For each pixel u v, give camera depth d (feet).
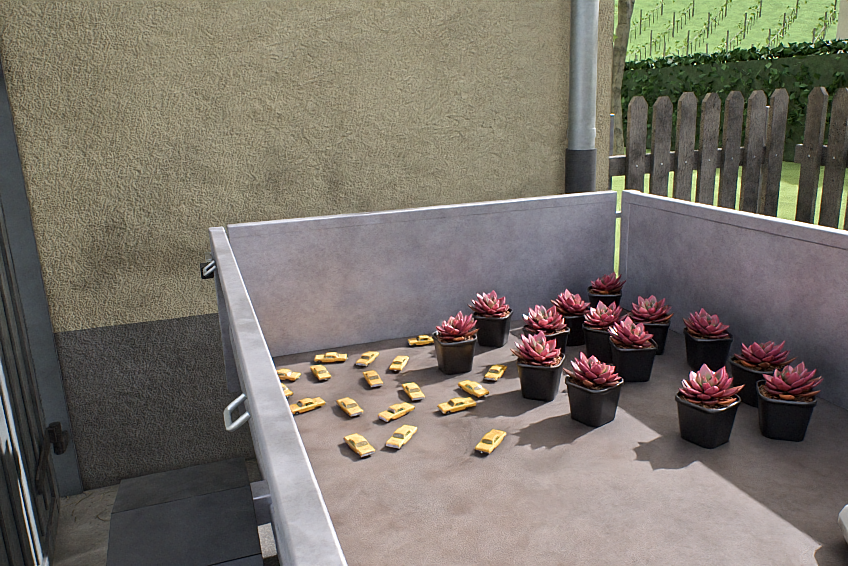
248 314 2.966
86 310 6.306
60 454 6.245
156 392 6.701
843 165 7.964
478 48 6.951
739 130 8.305
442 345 4.907
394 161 6.945
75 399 6.468
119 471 6.772
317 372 4.993
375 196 6.971
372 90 6.698
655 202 5.761
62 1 5.676
